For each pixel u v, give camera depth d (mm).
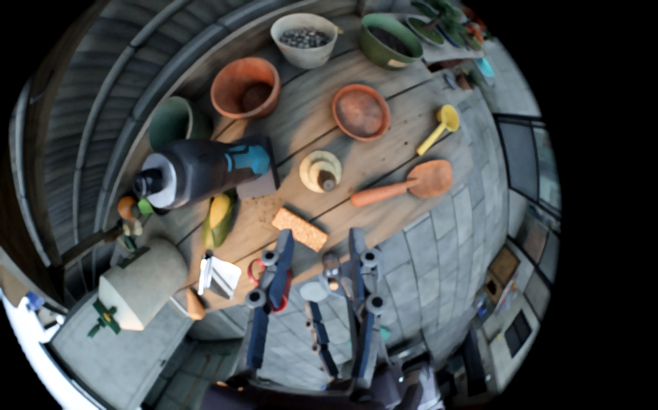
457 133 210
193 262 486
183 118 314
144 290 318
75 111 122
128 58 145
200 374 1501
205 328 2176
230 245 432
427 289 1255
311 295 1509
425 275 1212
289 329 1771
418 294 1298
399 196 309
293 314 1650
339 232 364
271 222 387
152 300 332
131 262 337
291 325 1728
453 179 255
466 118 609
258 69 220
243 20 231
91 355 332
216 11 171
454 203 935
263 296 116
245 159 202
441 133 230
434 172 262
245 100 298
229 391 52
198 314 502
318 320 231
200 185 122
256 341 91
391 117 257
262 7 192
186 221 436
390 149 282
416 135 254
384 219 333
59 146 128
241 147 212
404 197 306
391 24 104
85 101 134
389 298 1371
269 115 307
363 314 99
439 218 1018
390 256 1227
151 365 817
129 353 720
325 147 310
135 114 351
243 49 226
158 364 883
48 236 111
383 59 179
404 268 1235
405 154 276
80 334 365
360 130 279
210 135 332
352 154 304
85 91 107
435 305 1299
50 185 153
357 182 321
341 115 277
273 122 311
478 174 745
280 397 50
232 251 437
